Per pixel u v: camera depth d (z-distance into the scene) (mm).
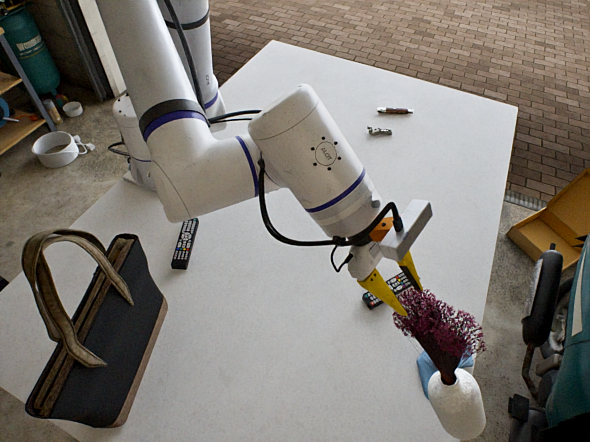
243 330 1036
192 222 1235
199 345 1006
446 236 1257
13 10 2408
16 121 2641
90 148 2698
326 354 1002
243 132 1558
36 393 669
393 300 565
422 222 479
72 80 3186
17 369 950
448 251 1220
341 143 471
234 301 1089
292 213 1298
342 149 470
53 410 641
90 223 1245
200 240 1217
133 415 895
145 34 580
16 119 2660
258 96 1720
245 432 881
